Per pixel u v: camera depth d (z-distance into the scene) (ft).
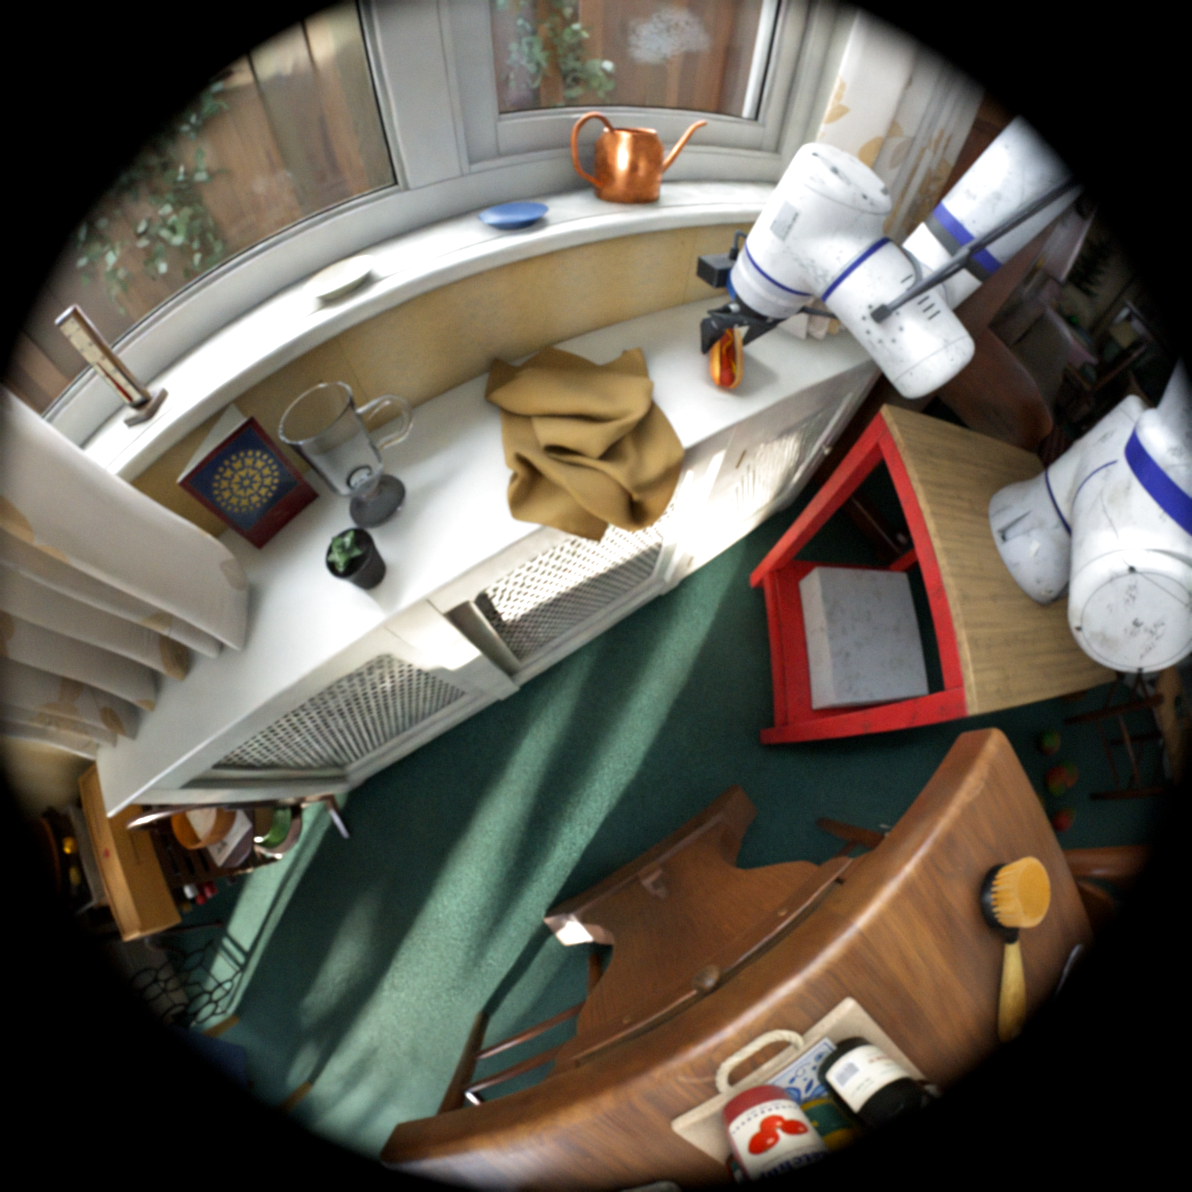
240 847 1.746
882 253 0.773
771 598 3.239
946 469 1.524
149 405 0.802
